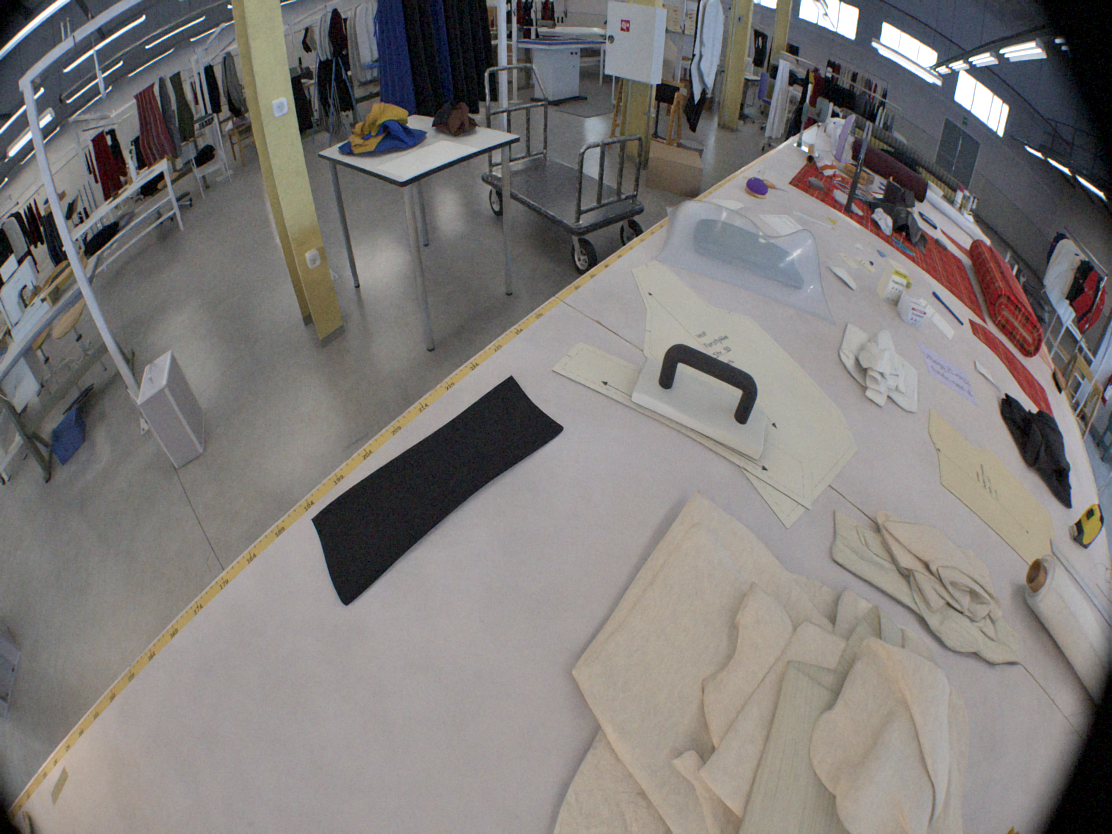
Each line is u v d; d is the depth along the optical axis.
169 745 0.273
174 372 1.527
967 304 0.905
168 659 0.334
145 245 3.699
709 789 0.275
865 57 7.948
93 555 1.245
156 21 5.891
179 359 2.139
